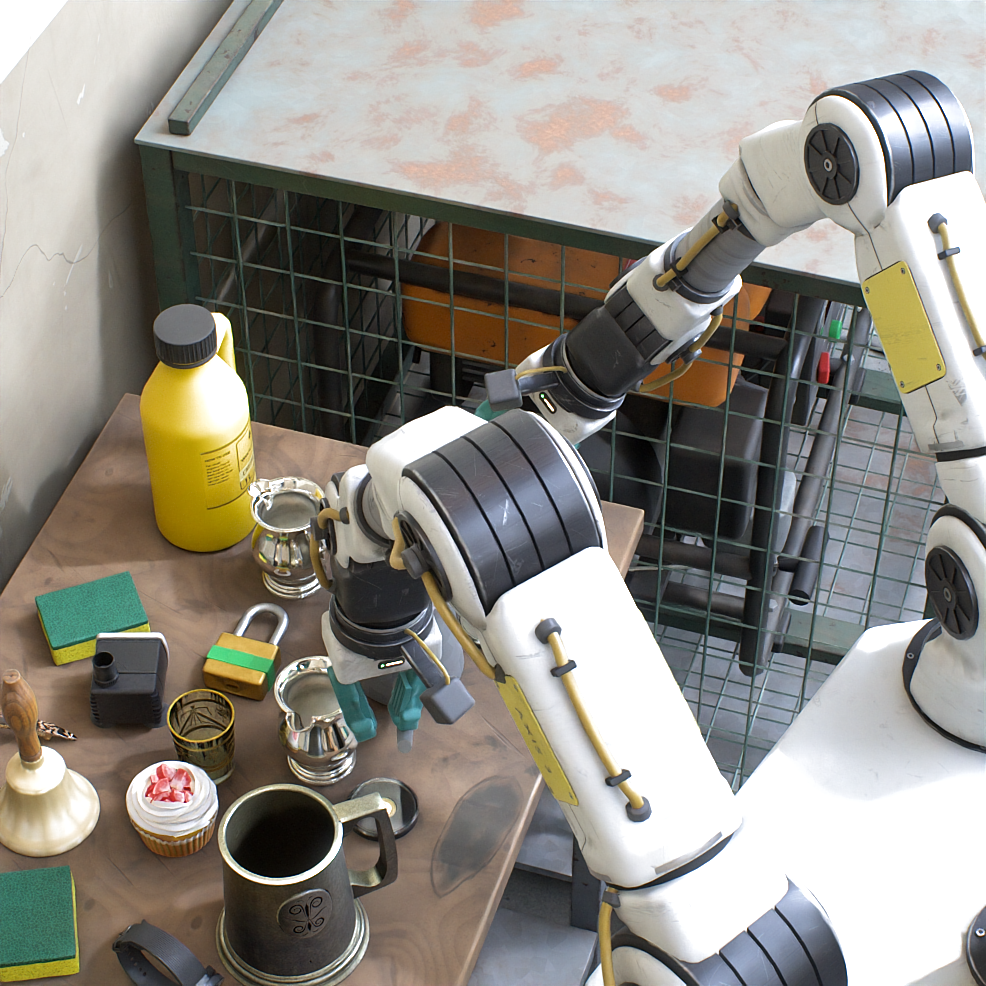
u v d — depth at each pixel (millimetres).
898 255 1414
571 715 1175
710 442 2248
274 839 1647
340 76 2000
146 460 1997
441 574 1176
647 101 1972
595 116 1957
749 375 2346
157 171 1978
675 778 1185
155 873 1696
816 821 1440
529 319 2210
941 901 1396
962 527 1410
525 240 2258
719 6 2074
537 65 2010
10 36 1754
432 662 1594
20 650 1847
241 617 1872
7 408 1900
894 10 2072
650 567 2387
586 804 1181
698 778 1188
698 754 1190
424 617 1563
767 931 1199
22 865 1700
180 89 1989
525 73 2001
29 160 1836
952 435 1409
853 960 1368
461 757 1772
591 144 1930
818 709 1503
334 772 1750
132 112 2012
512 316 2214
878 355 3253
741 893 1195
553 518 1169
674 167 1908
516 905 2613
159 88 2057
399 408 3052
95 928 1662
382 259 2229
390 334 2937
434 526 1165
